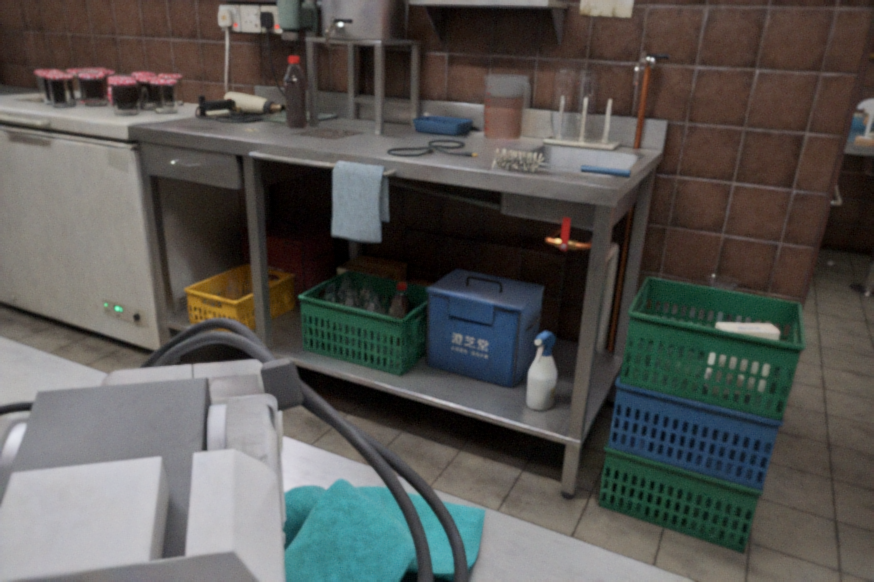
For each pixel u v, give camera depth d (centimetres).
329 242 251.9
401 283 212.7
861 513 178.1
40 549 8.4
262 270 204.8
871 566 160.2
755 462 154.0
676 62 187.4
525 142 200.8
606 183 149.3
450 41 215.1
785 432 213.7
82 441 10.8
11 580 8.0
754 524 172.7
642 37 189.4
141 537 8.6
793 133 180.1
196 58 264.6
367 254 257.8
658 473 165.9
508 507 175.7
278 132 203.3
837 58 170.3
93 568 8.2
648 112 195.0
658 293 178.0
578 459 174.7
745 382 149.1
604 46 194.6
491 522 48.1
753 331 152.1
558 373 205.9
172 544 9.5
